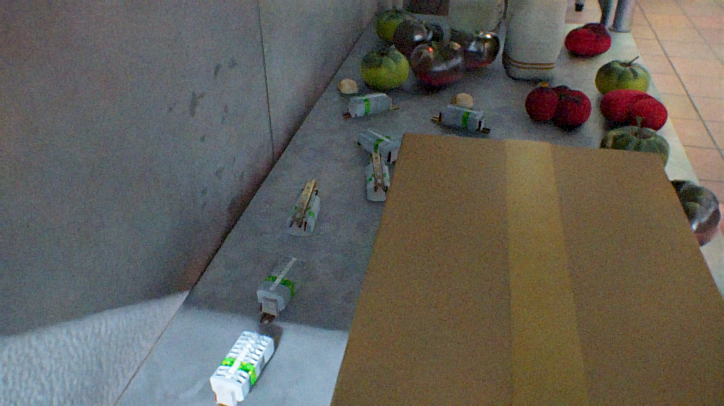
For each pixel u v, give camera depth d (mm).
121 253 606
